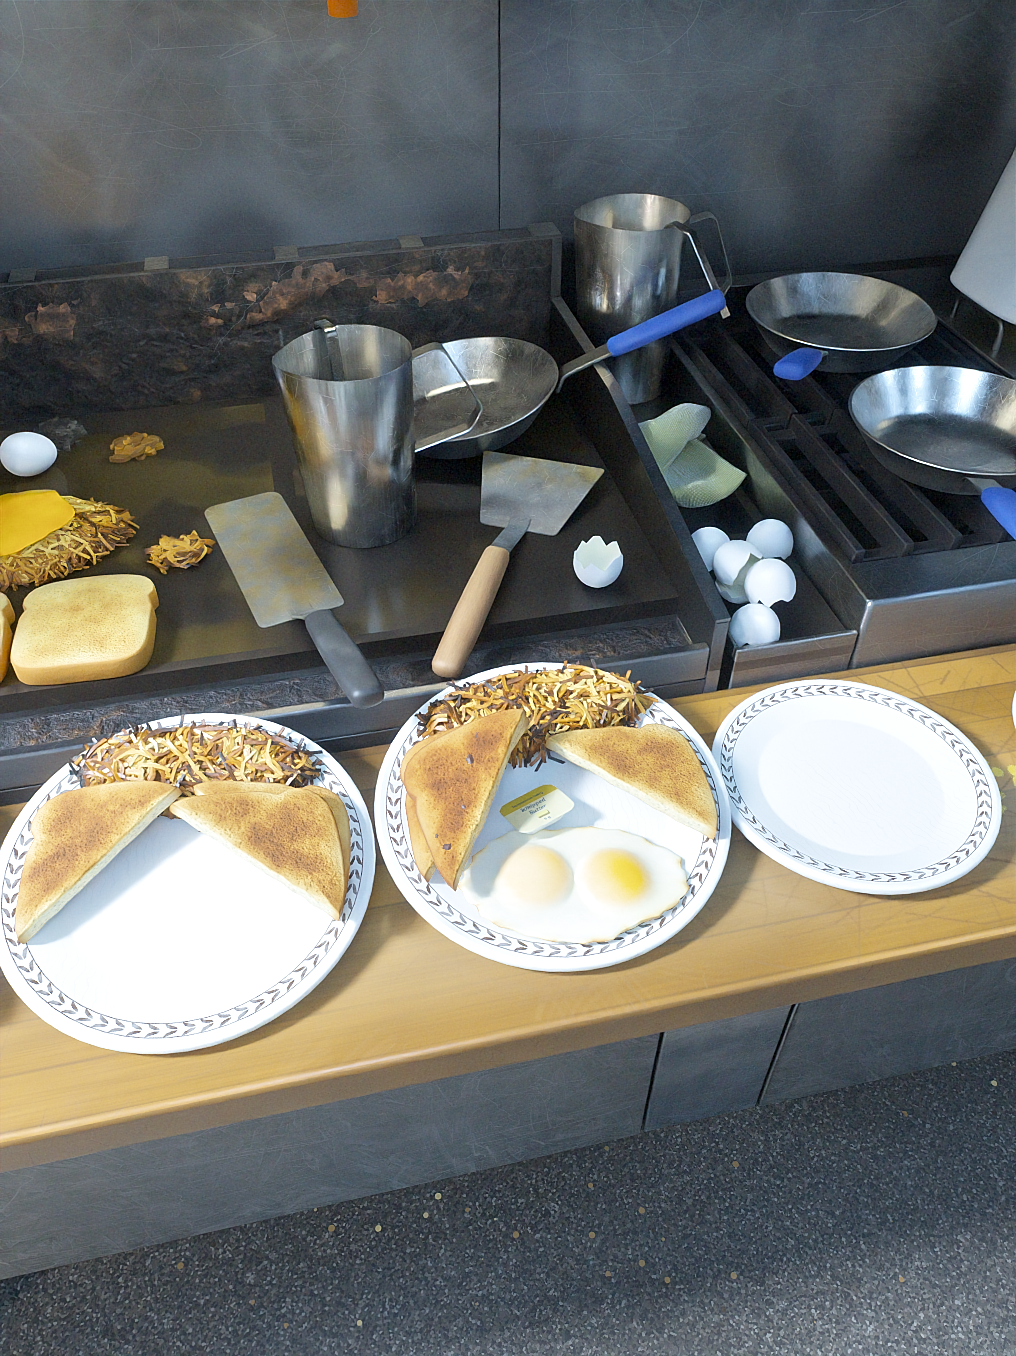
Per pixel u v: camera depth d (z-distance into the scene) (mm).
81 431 1113
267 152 1079
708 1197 1421
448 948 695
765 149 1188
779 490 984
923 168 1243
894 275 1257
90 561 948
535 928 683
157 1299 1333
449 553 954
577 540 968
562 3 1046
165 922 693
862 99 1174
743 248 1262
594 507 1008
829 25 1114
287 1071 633
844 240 1283
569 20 1058
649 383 1175
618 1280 1346
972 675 889
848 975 692
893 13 1120
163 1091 624
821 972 684
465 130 1106
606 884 699
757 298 1189
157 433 1115
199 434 1113
